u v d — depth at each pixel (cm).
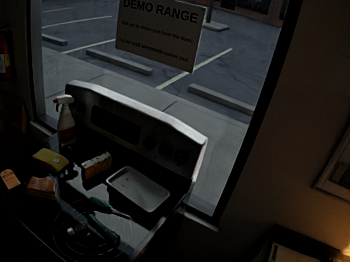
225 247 132.7
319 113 82.0
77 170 109.1
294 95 84.3
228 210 120.4
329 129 82.2
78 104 117.7
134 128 108.8
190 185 108.6
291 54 79.2
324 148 85.7
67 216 87.9
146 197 103.3
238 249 128.6
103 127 116.6
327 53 72.9
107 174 110.8
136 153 116.8
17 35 148.3
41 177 100.9
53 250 74.8
